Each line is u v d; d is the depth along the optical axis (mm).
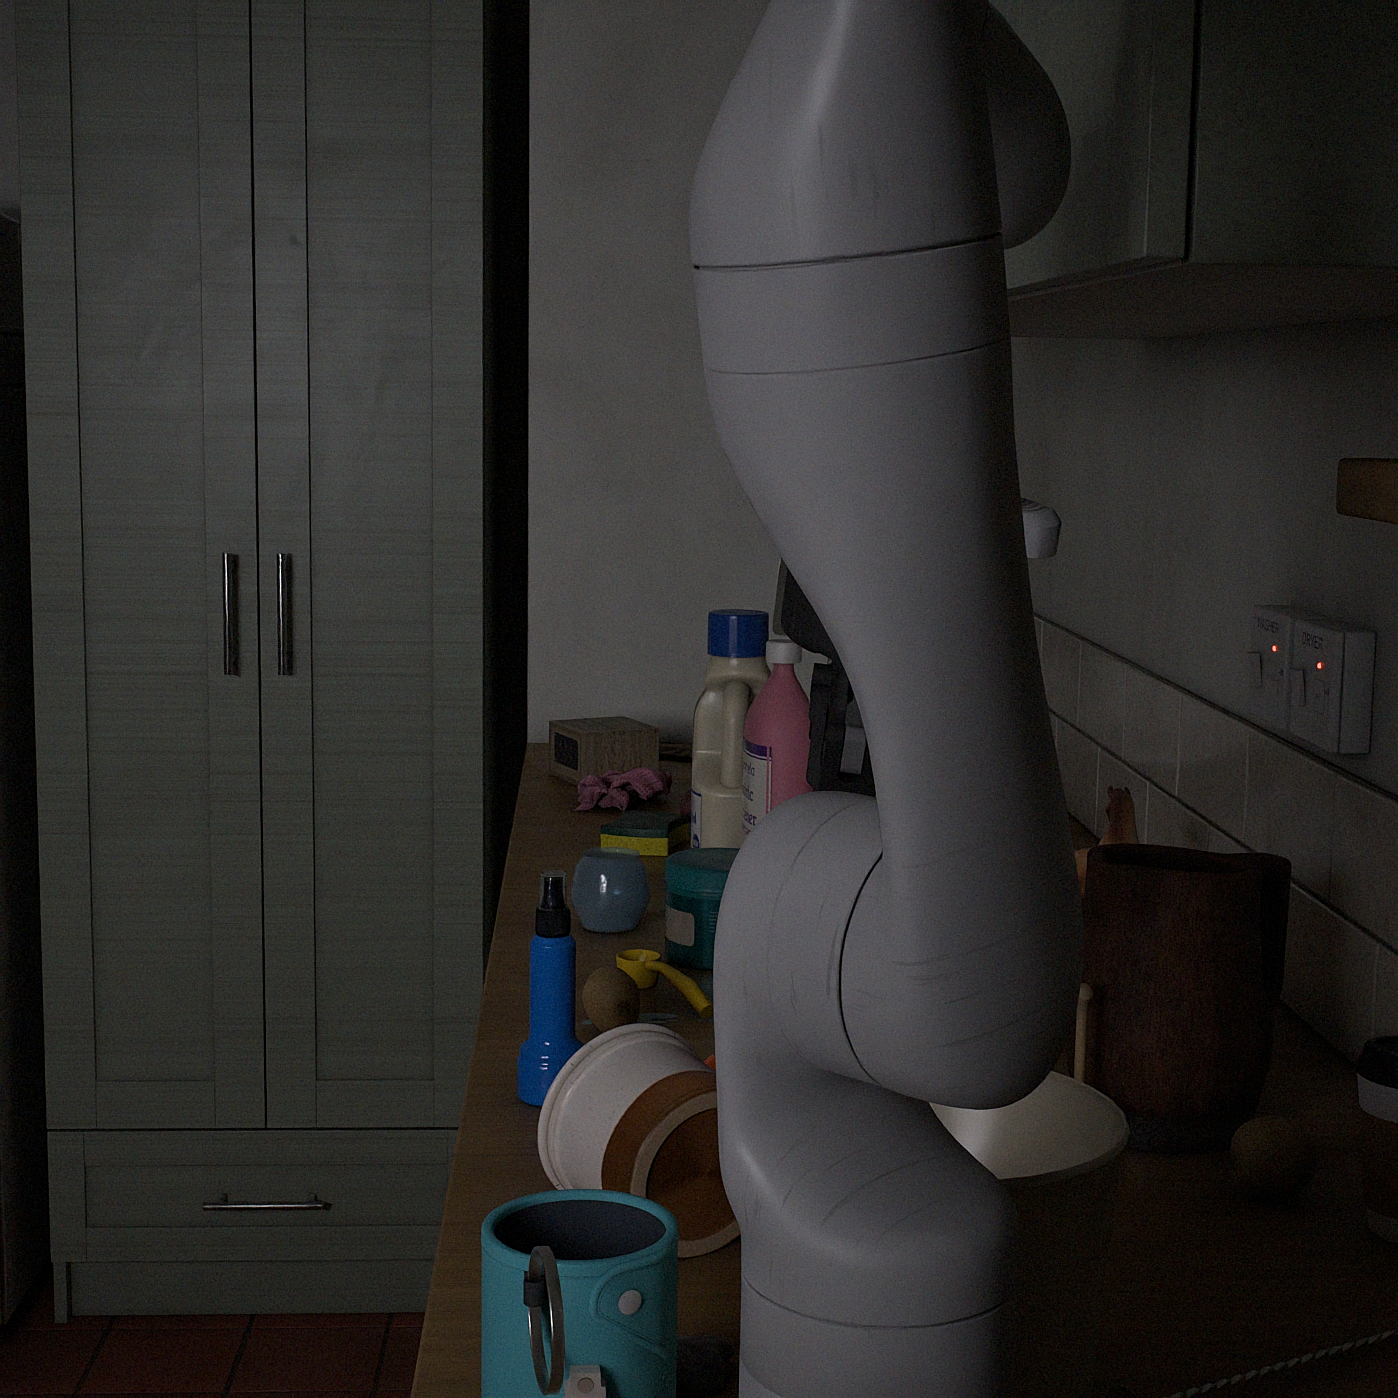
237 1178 3079
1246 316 1475
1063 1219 819
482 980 3050
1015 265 1167
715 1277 1123
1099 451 2278
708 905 1707
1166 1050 1294
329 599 2972
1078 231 1016
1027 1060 662
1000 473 626
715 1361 1000
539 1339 837
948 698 626
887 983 641
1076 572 2382
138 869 3010
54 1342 3045
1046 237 1088
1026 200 839
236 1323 3115
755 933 680
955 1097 657
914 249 595
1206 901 1293
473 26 2870
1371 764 1481
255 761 2990
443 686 2990
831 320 595
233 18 2852
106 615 2959
